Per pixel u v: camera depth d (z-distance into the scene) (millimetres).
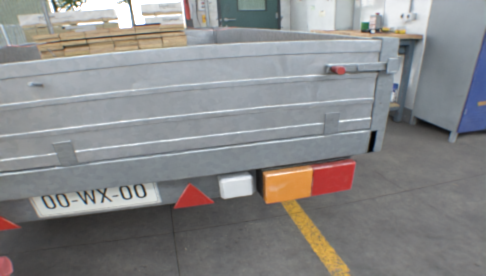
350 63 706
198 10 4004
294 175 824
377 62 722
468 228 1249
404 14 2237
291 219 1392
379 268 1076
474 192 1513
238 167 792
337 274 1062
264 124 748
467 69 1884
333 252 1174
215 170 780
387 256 1132
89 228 1351
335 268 1091
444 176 1690
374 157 1964
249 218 1412
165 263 1144
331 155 846
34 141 630
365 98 777
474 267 1039
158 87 639
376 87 769
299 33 1188
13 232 1315
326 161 868
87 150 669
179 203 821
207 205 1522
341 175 867
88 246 1234
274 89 707
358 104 784
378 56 725
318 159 842
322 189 878
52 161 661
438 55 2087
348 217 1386
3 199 677
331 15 2946
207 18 2825
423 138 2236
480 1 1683
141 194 840
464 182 1614
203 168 768
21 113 593
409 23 2275
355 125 813
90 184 715
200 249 1220
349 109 785
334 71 679
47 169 668
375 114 810
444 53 2031
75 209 814
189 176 771
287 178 824
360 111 797
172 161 737
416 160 1898
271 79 689
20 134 611
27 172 659
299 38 1199
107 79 605
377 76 755
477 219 1302
